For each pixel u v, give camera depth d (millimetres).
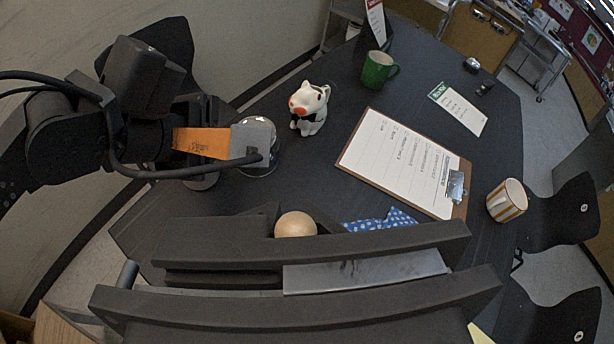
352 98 678
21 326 489
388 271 56
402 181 547
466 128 697
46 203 693
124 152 198
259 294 59
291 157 546
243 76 1462
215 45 1118
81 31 527
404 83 762
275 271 66
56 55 490
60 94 144
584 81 3033
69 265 912
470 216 527
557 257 1306
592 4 2404
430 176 567
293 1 1365
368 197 519
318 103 507
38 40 394
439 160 599
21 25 301
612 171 880
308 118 533
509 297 702
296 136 579
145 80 176
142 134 211
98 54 640
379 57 693
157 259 58
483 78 921
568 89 3704
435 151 613
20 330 477
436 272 54
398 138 616
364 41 745
